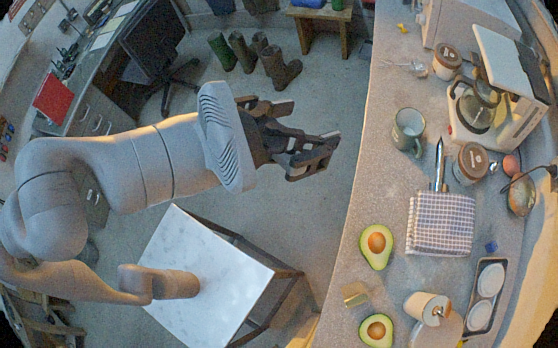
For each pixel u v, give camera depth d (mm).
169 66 2307
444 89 761
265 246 1622
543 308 256
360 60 1934
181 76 2223
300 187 1703
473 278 562
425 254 599
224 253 877
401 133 651
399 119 709
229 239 1540
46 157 160
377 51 854
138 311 1608
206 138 235
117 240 1826
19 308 1096
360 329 553
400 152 727
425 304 424
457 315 483
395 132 680
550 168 382
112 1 1809
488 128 645
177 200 1835
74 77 1480
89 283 421
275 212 1681
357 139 1734
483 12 536
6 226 156
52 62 1425
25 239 151
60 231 155
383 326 535
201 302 832
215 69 2165
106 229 1878
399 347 548
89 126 1521
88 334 1585
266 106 352
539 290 341
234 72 2111
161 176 222
